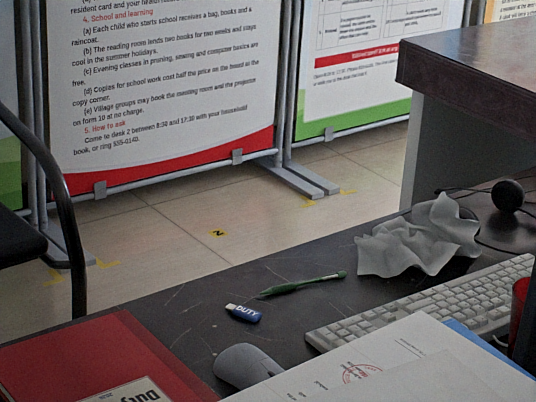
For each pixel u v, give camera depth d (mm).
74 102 2952
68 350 1255
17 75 2975
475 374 914
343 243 1620
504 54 2274
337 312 1433
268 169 3574
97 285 2808
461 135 2490
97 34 2923
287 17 3377
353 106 3758
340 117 3730
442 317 1408
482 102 2159
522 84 2094
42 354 1242
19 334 2563
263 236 3161
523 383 916
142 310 1388
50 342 1266
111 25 2945
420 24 3853
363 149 3870
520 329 1030
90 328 1302
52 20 2812
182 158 3295
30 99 2844
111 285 2815
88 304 2718
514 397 895
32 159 2914
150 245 3039
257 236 3157
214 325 1372
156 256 2984
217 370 1264
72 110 2957
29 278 2806
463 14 4255
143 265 2930
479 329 1387
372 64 3753
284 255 1566
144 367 1239
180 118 3235
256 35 3323
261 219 3263
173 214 3234
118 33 2970
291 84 3495
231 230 3175
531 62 2239
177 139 3255
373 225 1687
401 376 901
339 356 925
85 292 2222
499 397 888
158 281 2859
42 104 2880
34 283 2785
